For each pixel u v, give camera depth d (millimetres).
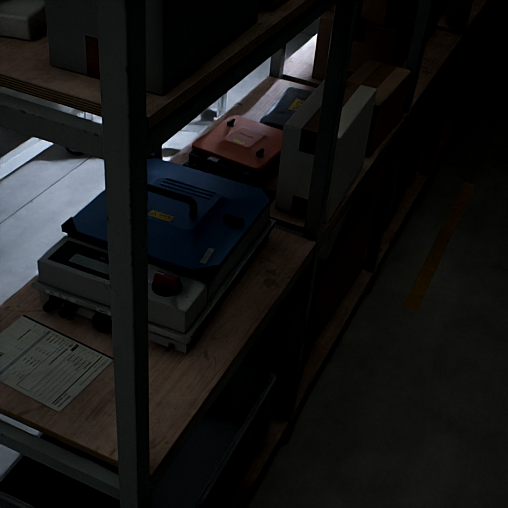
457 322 2600
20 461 1638
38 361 1349
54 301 1440
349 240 2288
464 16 2778
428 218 3097
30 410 1262
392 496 2021
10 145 3286
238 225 1511
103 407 1280
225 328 1457
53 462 1221
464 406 2296
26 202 2958
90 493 1832
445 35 2792
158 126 849
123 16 718
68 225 1474
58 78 871
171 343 1391
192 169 1677
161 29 809
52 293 1436
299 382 2183
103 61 755
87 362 1357
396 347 2477
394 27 2249
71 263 1415
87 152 836
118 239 880
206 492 1613
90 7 829
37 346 1378
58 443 1780
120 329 965
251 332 1454
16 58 904
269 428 2041
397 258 2863
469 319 2617
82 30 849
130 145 800
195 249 1448
